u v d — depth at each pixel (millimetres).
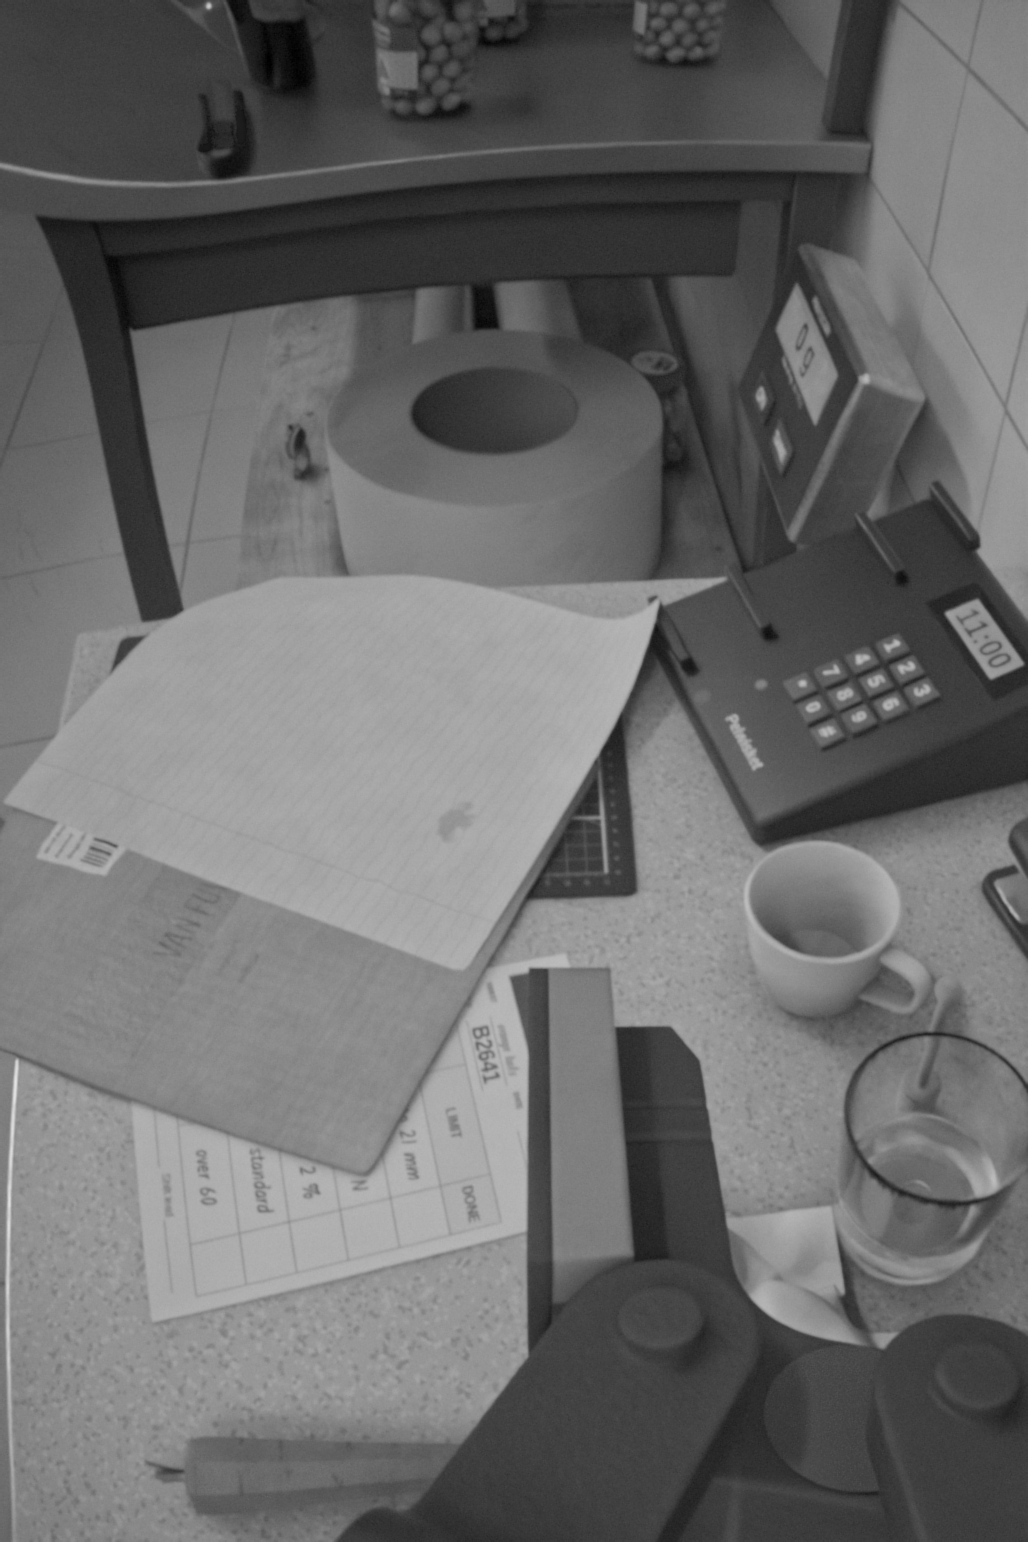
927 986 640
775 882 668
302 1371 531
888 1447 75
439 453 1467
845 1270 599
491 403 1624
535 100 1089
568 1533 67
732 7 1344
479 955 659
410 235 1093
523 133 1035
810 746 746
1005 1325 84
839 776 734
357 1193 579
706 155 1072
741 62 1209
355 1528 59
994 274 912
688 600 809
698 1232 93
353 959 645
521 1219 586
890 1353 80
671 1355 76
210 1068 598
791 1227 599
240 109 987
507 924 672
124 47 1051
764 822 724
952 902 739
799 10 1264
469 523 1438
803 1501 77
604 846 716
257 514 1644
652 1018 660
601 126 1059
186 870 656
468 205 1064
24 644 1726
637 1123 101
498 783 725
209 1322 535
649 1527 68
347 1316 548
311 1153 583
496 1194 591
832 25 1172
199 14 1072
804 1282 586
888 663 771
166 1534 480
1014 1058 684
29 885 636
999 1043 688
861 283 1041
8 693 1669
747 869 728
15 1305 517
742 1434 79
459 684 766
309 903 658
